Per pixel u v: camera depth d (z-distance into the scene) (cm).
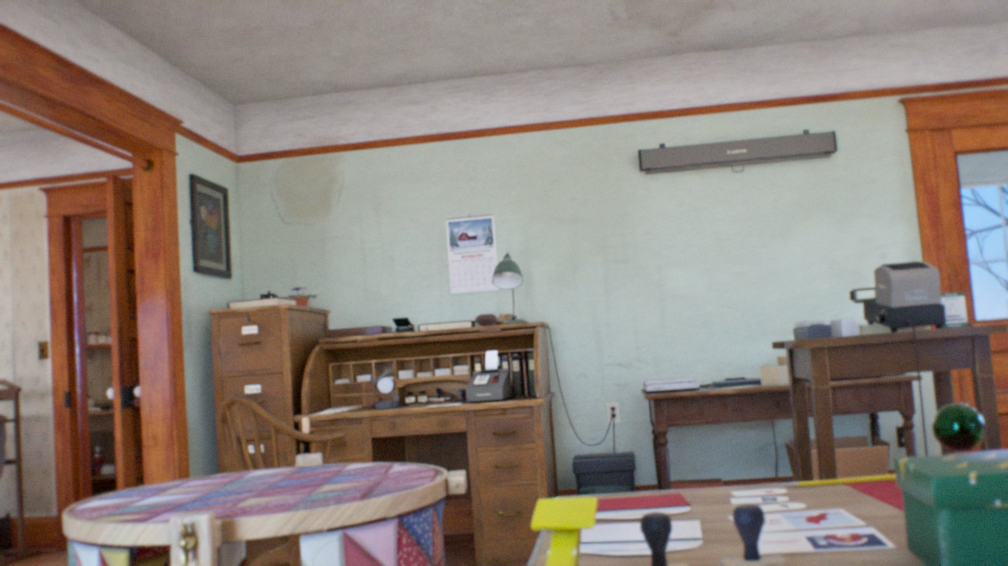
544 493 400.3
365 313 498.0
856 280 466.4
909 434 394.0
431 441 479.6
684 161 474.8
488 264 490.8
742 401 404.6
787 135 476.4
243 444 361.1
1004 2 438.8
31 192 529.4
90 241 802.5
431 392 470.4
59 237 522.7
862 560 79.8
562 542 66.0
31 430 518.1
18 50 317.9
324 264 503.1
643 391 444.3
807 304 468.7
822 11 436.4
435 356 453.2
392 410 409.8
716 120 481.8
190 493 112.0
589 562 87.7
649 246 481.2
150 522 89.8
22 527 488.9
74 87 352.1
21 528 488.0
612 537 96.9
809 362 235.6
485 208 494.0
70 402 516.1
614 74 490.6
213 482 122.3
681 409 407.6
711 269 476.2
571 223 487.4
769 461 465.1
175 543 82.7
